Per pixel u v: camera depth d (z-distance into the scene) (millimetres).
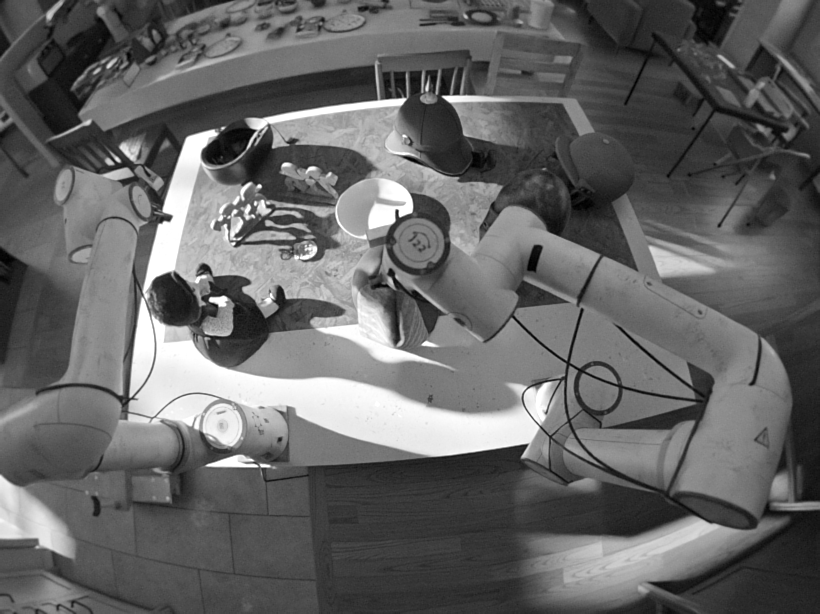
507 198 871
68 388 306
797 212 2094
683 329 377
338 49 1603
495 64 1367
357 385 936
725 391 334
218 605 1260
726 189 2132
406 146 1121
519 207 504
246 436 683
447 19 1576
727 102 1487
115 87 1563
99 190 545
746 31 2202
